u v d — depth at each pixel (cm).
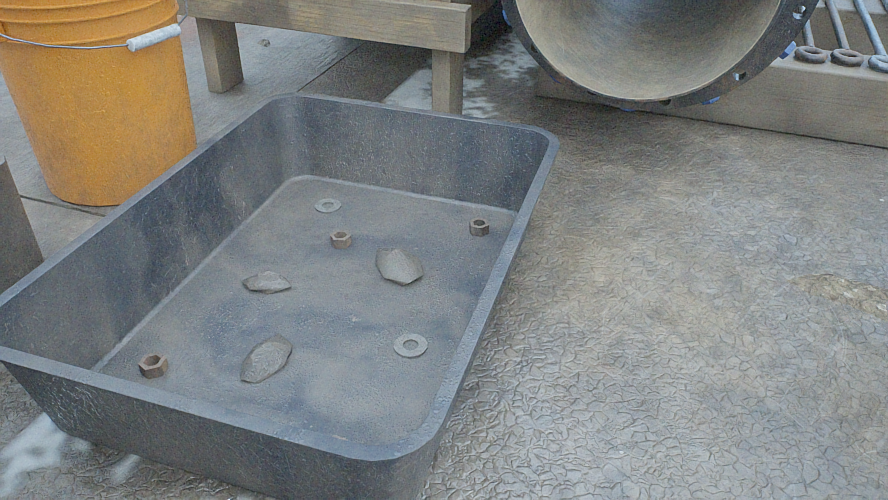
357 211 118.8
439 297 100.4
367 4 132.4
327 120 122.5
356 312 97.5
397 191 124.0
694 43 140.2
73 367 67.8
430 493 74.4
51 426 80.8
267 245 110.3
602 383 87.8
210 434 67.8
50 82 106.1
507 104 157.1
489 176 117.8
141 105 113.2
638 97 123.6
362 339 93.0
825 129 143.6
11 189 96.1
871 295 102.1
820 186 129.0
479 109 154.7
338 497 68.3
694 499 74.2
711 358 91.7
